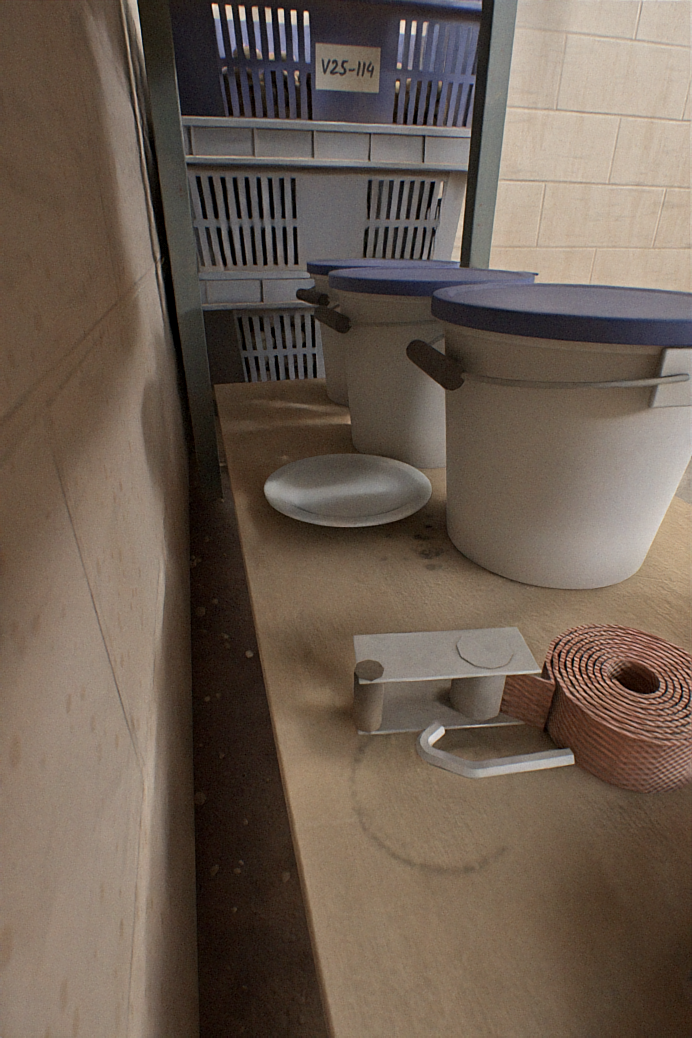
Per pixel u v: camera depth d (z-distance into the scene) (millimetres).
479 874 228
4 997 105
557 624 374
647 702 265
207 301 973
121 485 315
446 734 293
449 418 422
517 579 417
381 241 1024
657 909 215
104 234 359
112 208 413
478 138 845
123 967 191
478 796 260
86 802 175
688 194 1947
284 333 1071
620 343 296
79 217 281
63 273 232
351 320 574
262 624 374
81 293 265
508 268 1912
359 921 212
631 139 1807
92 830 178
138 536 355
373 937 207
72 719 172
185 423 1245
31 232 191
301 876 228
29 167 197
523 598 401
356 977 196
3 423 145
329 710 307
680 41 1700
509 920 212
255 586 414
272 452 662
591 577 402
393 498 531
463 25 886
